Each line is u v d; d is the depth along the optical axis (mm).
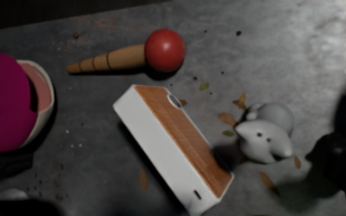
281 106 238
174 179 223
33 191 406
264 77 266
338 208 248
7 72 309
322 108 248
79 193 370
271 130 171
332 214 250
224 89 283
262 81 267
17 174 418
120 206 344
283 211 267
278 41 260
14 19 1611
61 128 376
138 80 323
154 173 322
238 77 276
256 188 276
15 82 307
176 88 304
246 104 275
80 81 358
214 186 220
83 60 336
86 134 359
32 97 355
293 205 263
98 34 342
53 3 1483
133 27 322
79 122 363
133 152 332
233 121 280
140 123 233
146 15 314
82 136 362
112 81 338
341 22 238
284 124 218
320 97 248
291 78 257
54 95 378
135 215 336
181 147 222
